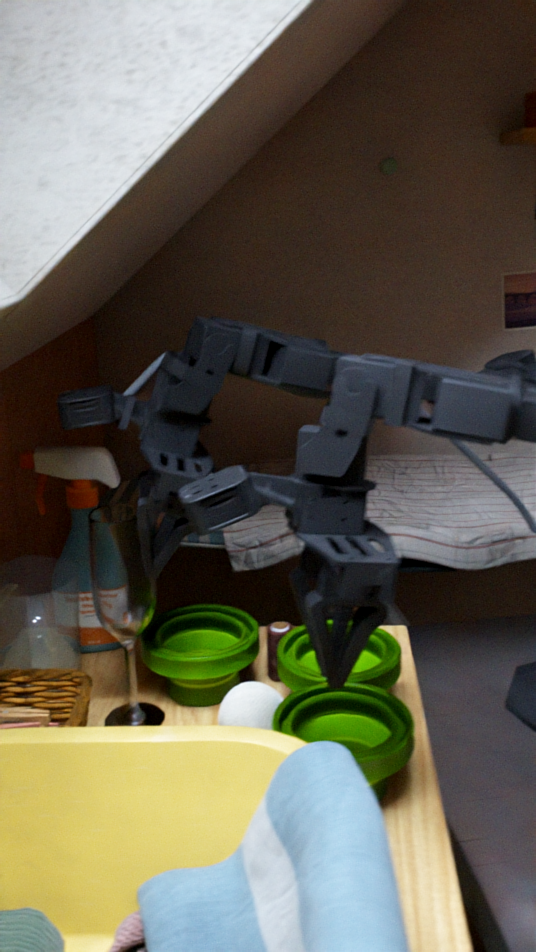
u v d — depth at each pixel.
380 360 0.604
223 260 1.545
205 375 0.774
